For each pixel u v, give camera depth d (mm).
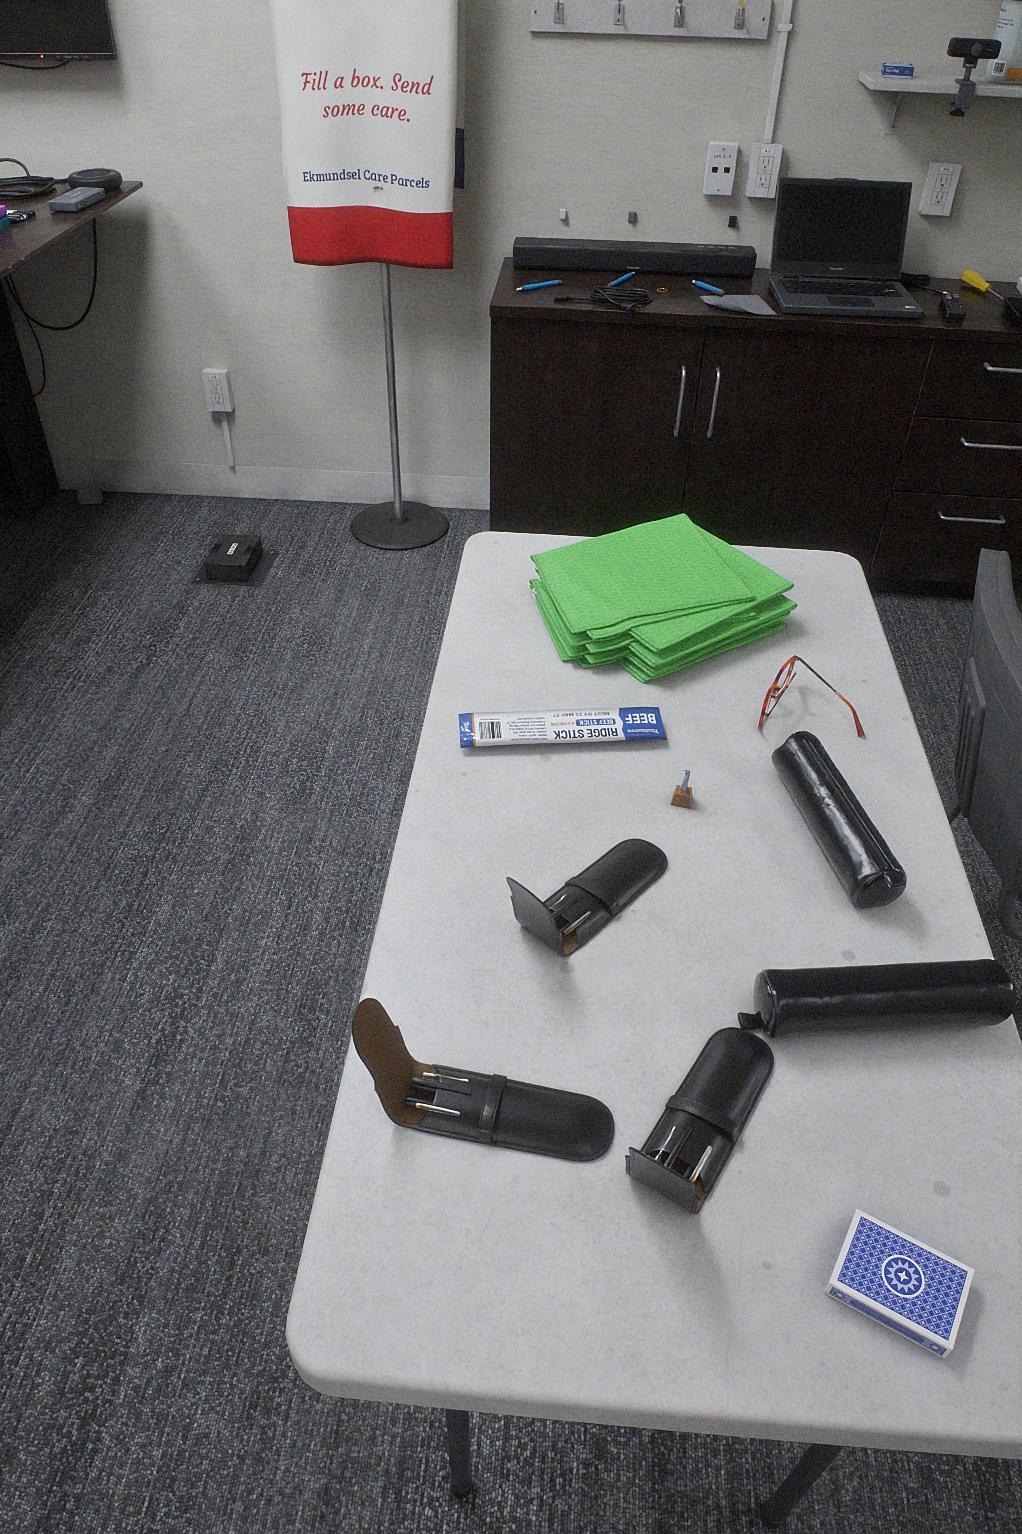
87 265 2830
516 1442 1310
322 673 2558
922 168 2498
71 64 2504
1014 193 2514
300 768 2290
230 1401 1340
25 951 1895
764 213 2600
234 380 3018
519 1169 824
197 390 3048
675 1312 742
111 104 2558
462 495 3198
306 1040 1762
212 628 2701
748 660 1357
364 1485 1271
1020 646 1264
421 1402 721
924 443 2538
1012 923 1372
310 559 2974
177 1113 1655
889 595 2872
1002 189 2511
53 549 3003
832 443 2561
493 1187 812
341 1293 749
